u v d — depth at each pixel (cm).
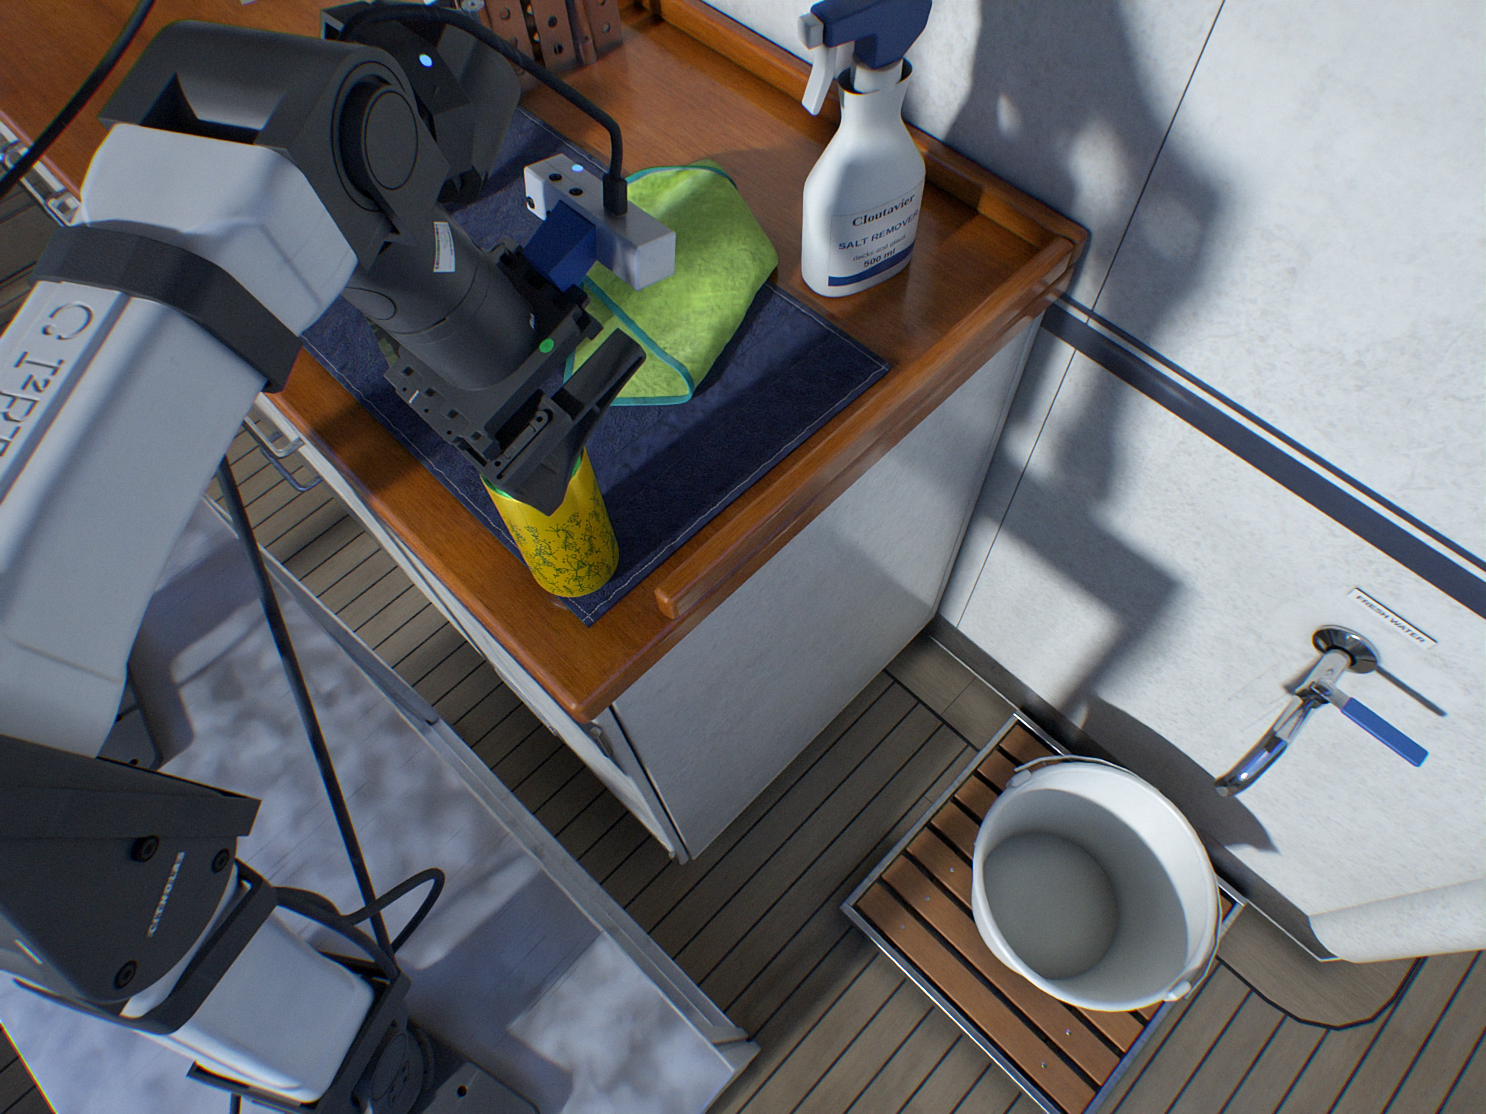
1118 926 133.8
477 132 39.4
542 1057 58.7
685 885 143.4
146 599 27.6
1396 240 60.8
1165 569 101.7
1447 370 64.2
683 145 88.8
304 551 171.7
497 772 152.1
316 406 75.5
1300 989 134.7
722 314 76.4
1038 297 79.6
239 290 28.0
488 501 70.5
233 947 34.2
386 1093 49.0
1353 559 81.5
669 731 86.5
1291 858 122.7
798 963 138.0
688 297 77.7
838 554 89.8
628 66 94.4
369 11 34.5
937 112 81.9
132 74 29.6
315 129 28.9
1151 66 65.0
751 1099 130.1
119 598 26.5
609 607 66.4
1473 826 93.1
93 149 90.5
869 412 69.8
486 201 85.3
